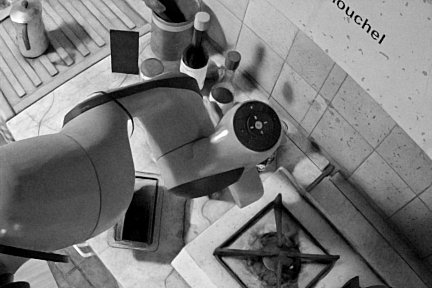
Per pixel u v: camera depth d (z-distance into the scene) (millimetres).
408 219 1062
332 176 1175
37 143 381
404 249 1111
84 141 422
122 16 1313
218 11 1185
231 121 601
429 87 279
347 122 1050
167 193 1083
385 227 1131
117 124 483
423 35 259
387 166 1022
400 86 300
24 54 1188
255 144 599
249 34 1144
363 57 312
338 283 966
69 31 1260
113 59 1160
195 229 1055
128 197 452
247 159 617
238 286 932
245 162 627
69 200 373
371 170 1077
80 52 1239
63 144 397
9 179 333
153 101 588
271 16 1039
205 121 641
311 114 1140
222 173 627
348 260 994
